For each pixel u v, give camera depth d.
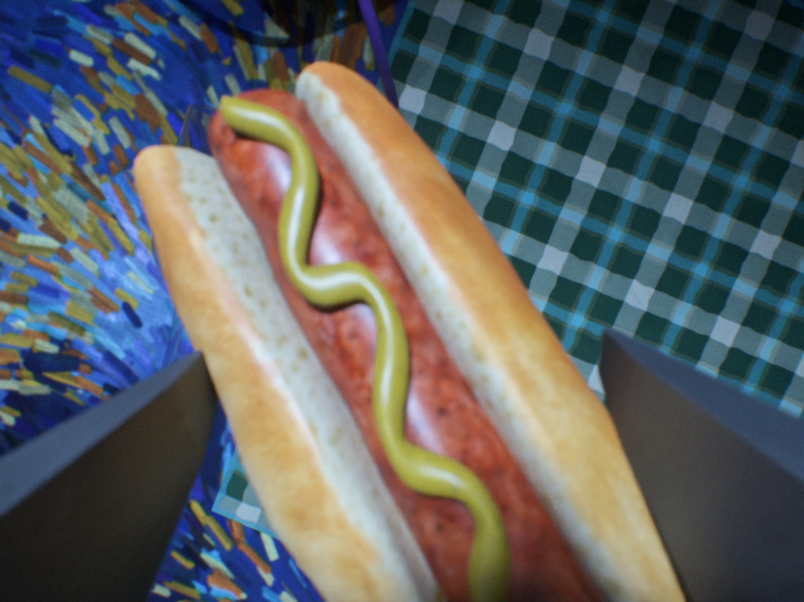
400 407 0.079
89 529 0.065
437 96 0.369
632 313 0.373
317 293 0.084
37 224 0.392
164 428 0.080
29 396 0.403
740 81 0.358
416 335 0.088
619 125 0.364
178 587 0.408
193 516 0.403
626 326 0.374
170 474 0.082
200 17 0.374
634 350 0.083
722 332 0.371
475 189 0.372
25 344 0.400
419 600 0.077
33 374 0.401
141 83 0.380
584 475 0.078
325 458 0.082
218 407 0.395
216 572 0.405
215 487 0.400
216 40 0.375
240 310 0.088
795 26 0.353
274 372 0.086
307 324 0.091
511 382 0.082
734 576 0.063
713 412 0.064
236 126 0.092
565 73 0.363
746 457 0.058
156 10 0.375
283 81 0.375
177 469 0.083
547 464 0.079
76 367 0.399
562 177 0.369
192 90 0.378
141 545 0.075
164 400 0.080
